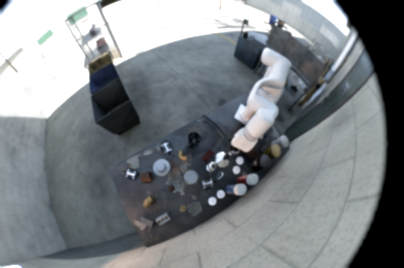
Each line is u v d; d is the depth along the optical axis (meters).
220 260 0.261
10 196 0.687
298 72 1.171
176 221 0.726
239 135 0.483
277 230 0.221
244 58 2.240
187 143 0.904
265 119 0.334
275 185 0.502
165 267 0.351
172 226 0.716
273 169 0.733
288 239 0.154
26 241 0.533
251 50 1.903
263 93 0.626
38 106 2.235
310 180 0.264
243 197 0.711
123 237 1.336
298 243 0.114
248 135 0.436
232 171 0.799
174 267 0.331
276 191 0.441
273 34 1.137
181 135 0.930
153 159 0.890
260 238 0.247
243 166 0.800
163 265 0.373
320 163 0.267
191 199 0.769
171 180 0.827
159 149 0.911
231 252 0.272
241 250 0.252
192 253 0.397
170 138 0.931
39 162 1.827
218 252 0.313
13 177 0.921
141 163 0.888
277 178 0.560
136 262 0.474
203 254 0.348
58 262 0.507
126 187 0.837
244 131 0.456
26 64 1.539
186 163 0.856
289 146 0.846
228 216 0.580
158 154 0.899
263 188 0.593
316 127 0.538
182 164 0.857
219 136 0.897
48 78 2.917
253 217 0.398
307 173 0.316
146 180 0.785
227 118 0.940
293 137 0.947
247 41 1.820
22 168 1.240
